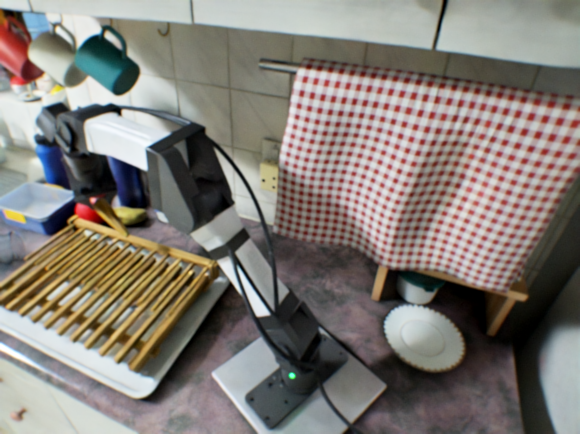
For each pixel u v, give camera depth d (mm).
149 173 504
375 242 584
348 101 487
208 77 865
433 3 364
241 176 529
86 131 565
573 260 766
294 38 743
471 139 459
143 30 862
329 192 584
